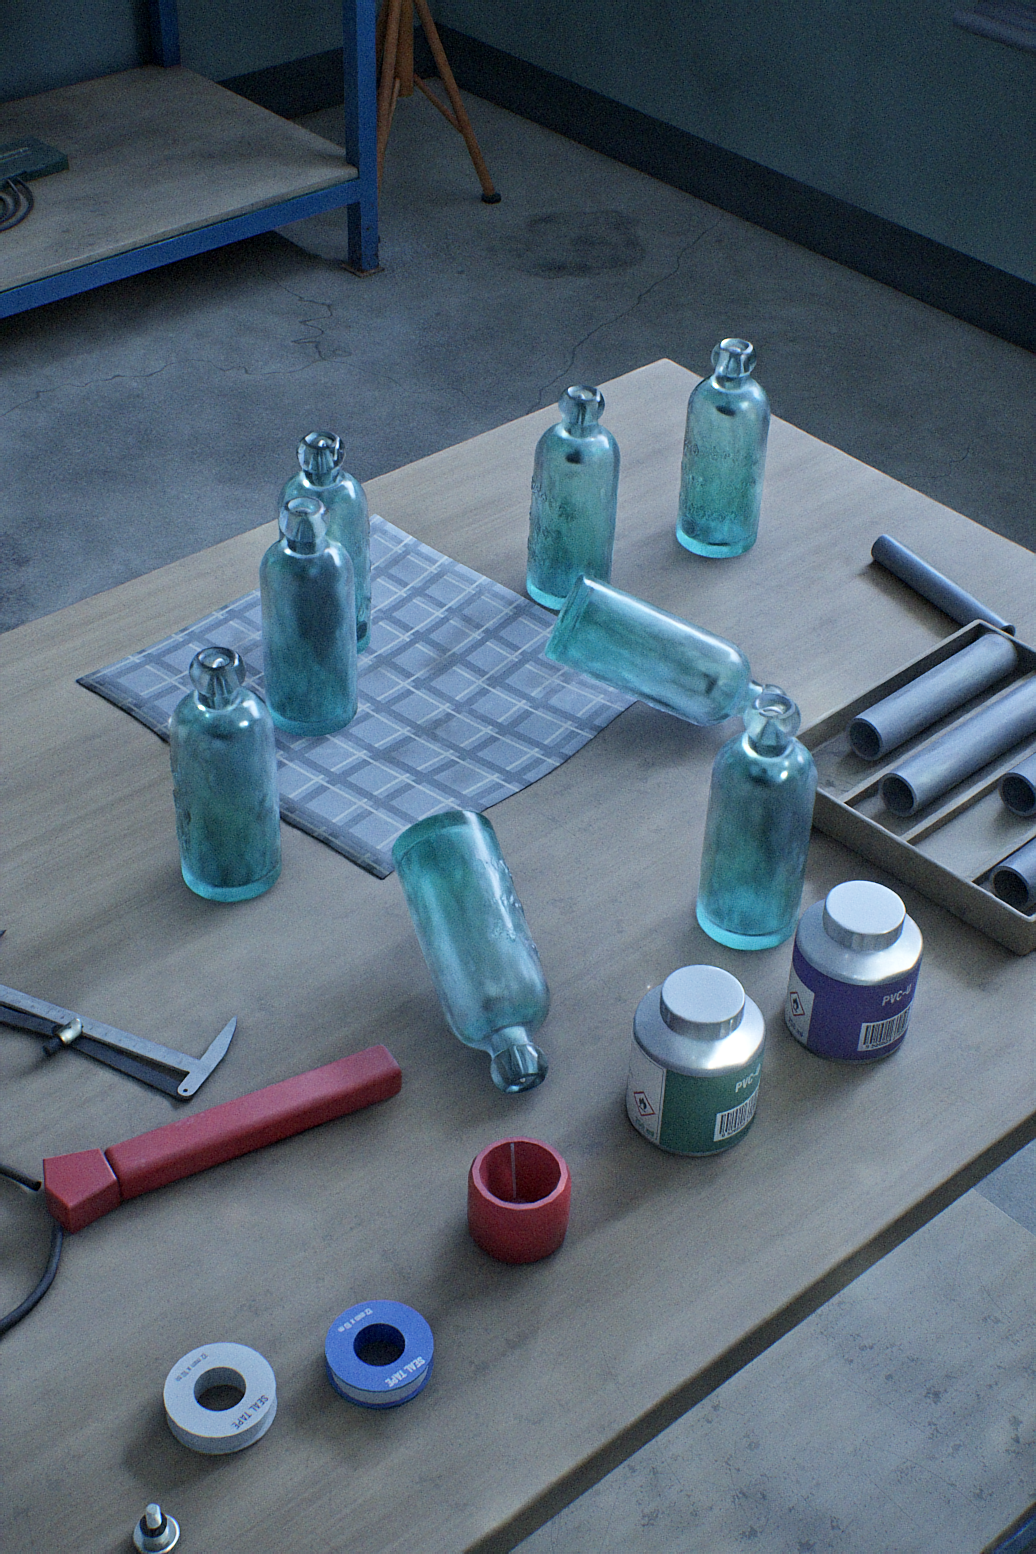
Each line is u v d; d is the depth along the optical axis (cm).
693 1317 109.6
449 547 165.4
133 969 128.4
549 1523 171.5
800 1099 121.5
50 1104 119.8
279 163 373.7
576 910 133.4
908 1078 123.0
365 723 147.5
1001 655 150.3
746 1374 183.0
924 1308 188.9
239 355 360.6
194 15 412.7
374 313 373.7
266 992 127.1
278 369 357.1
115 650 153.7
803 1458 176.7
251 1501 100.8
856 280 388.6
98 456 333.7
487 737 146.6
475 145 403.4
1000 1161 121.4
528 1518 101.7
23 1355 106.8
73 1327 108.2
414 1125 119.3
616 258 393.2
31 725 146.7
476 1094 121.2
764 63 388.0
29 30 390.6
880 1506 173.4
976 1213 197.4
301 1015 125.7
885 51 366.1
